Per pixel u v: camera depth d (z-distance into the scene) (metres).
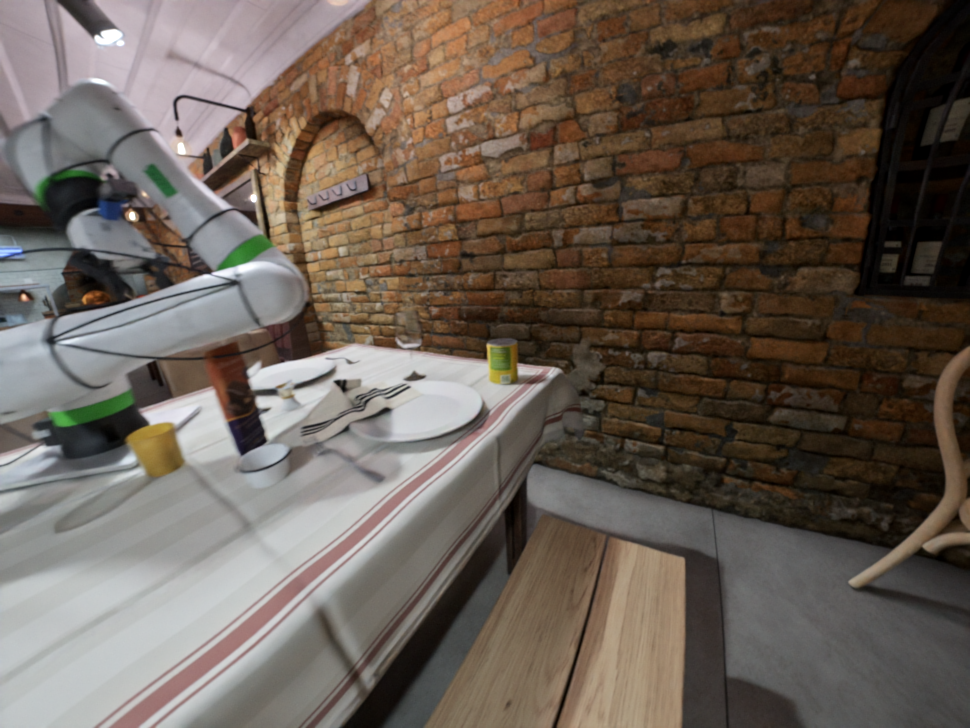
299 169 2.193
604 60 0.996
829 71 0.698
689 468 1.227
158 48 1.532
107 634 0.214
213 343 1.167
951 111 0.647
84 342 0.343
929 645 0.629
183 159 3.059
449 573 0.441
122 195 0.414
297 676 0.234
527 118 1.188
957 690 0.563
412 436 0.512
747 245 0.945
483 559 1.093
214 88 2.043
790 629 0.726
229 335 0.454
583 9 0.966
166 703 0.171
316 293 2.515
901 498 0.856
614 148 1.066
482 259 1.488
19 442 0.669
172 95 2.037
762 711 0.573
